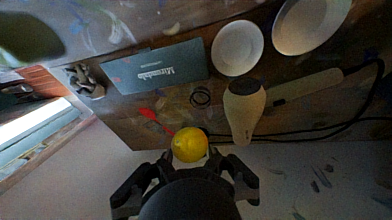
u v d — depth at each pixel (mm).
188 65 246
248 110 225
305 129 344
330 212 278
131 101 354
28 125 1365
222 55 245
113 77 285
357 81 255
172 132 412
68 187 502
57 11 242
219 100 317
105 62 265
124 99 353
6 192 570
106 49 272
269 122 344
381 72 237
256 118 247
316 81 229
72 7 234
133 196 121
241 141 327
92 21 243
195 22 223
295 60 242
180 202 71
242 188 122
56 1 233
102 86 334
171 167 141
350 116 305
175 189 81
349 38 215
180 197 74
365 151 351
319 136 353
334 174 325
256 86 225
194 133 198
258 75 267
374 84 252
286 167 359
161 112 368
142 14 226
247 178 125
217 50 235
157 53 239
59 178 552
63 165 611
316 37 209
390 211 265
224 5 205
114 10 228
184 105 341
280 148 406
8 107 1783
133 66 262
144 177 157
